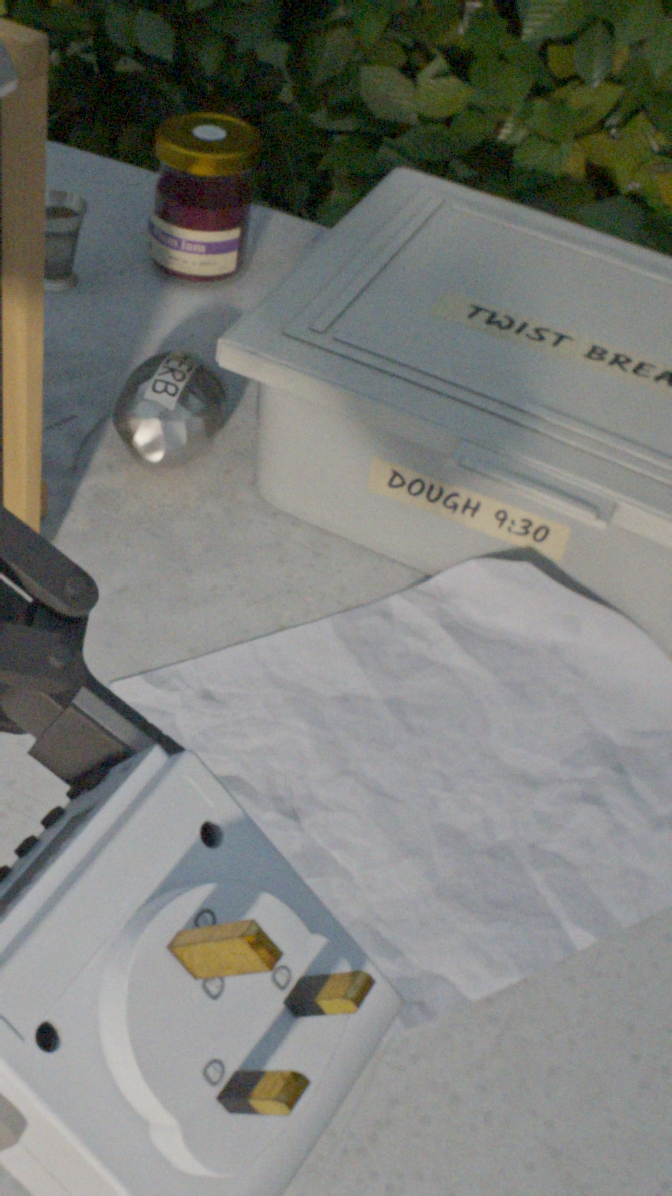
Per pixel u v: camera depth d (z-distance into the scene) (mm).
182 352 740
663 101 851
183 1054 208
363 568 687
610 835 559
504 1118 468
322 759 593
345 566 688
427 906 536
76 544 701
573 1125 464
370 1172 456
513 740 600
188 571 686
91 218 960
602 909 532
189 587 677
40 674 259
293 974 223
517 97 899
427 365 627
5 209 534
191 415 712
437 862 552
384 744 600
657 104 847
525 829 564
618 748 595
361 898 540
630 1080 476
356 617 659
